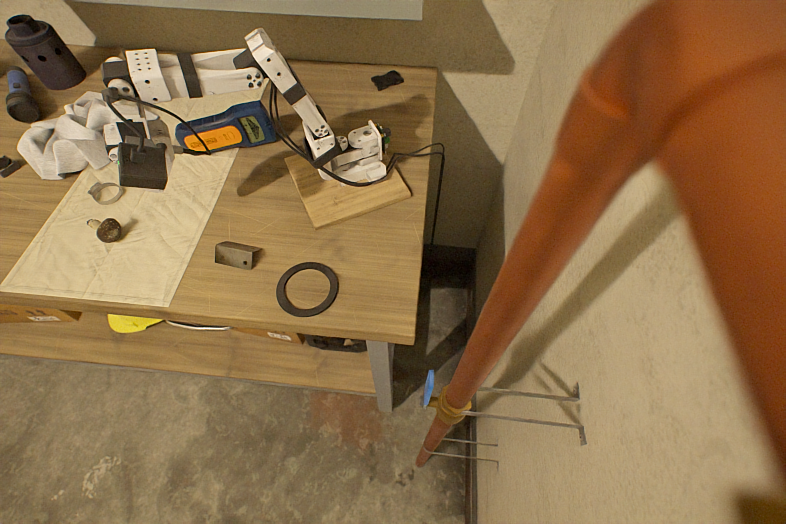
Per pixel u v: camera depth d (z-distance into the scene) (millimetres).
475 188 1170
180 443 1286
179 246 622
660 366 329
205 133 684
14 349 1206
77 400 1365
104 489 1225
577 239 167
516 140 936
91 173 707
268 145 740
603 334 428
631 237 390
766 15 70
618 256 411
